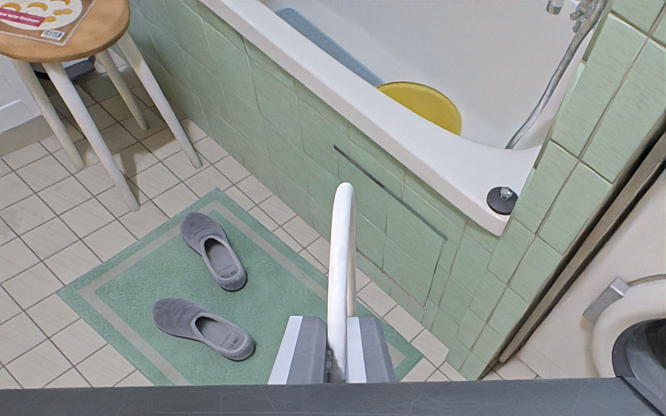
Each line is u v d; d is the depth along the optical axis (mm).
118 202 1315
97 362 1123
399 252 1100
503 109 1380
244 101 1139
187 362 1150
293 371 87
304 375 85
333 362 117
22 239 1227
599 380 67
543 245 705
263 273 1283
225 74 1112
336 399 57
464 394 60
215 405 53
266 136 1180
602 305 867
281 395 56
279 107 1039
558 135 561
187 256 1271
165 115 1223
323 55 877
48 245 1230
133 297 1199
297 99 970
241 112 1188
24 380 1082
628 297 805
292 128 1061
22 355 1105
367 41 1539
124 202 1318
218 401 54
